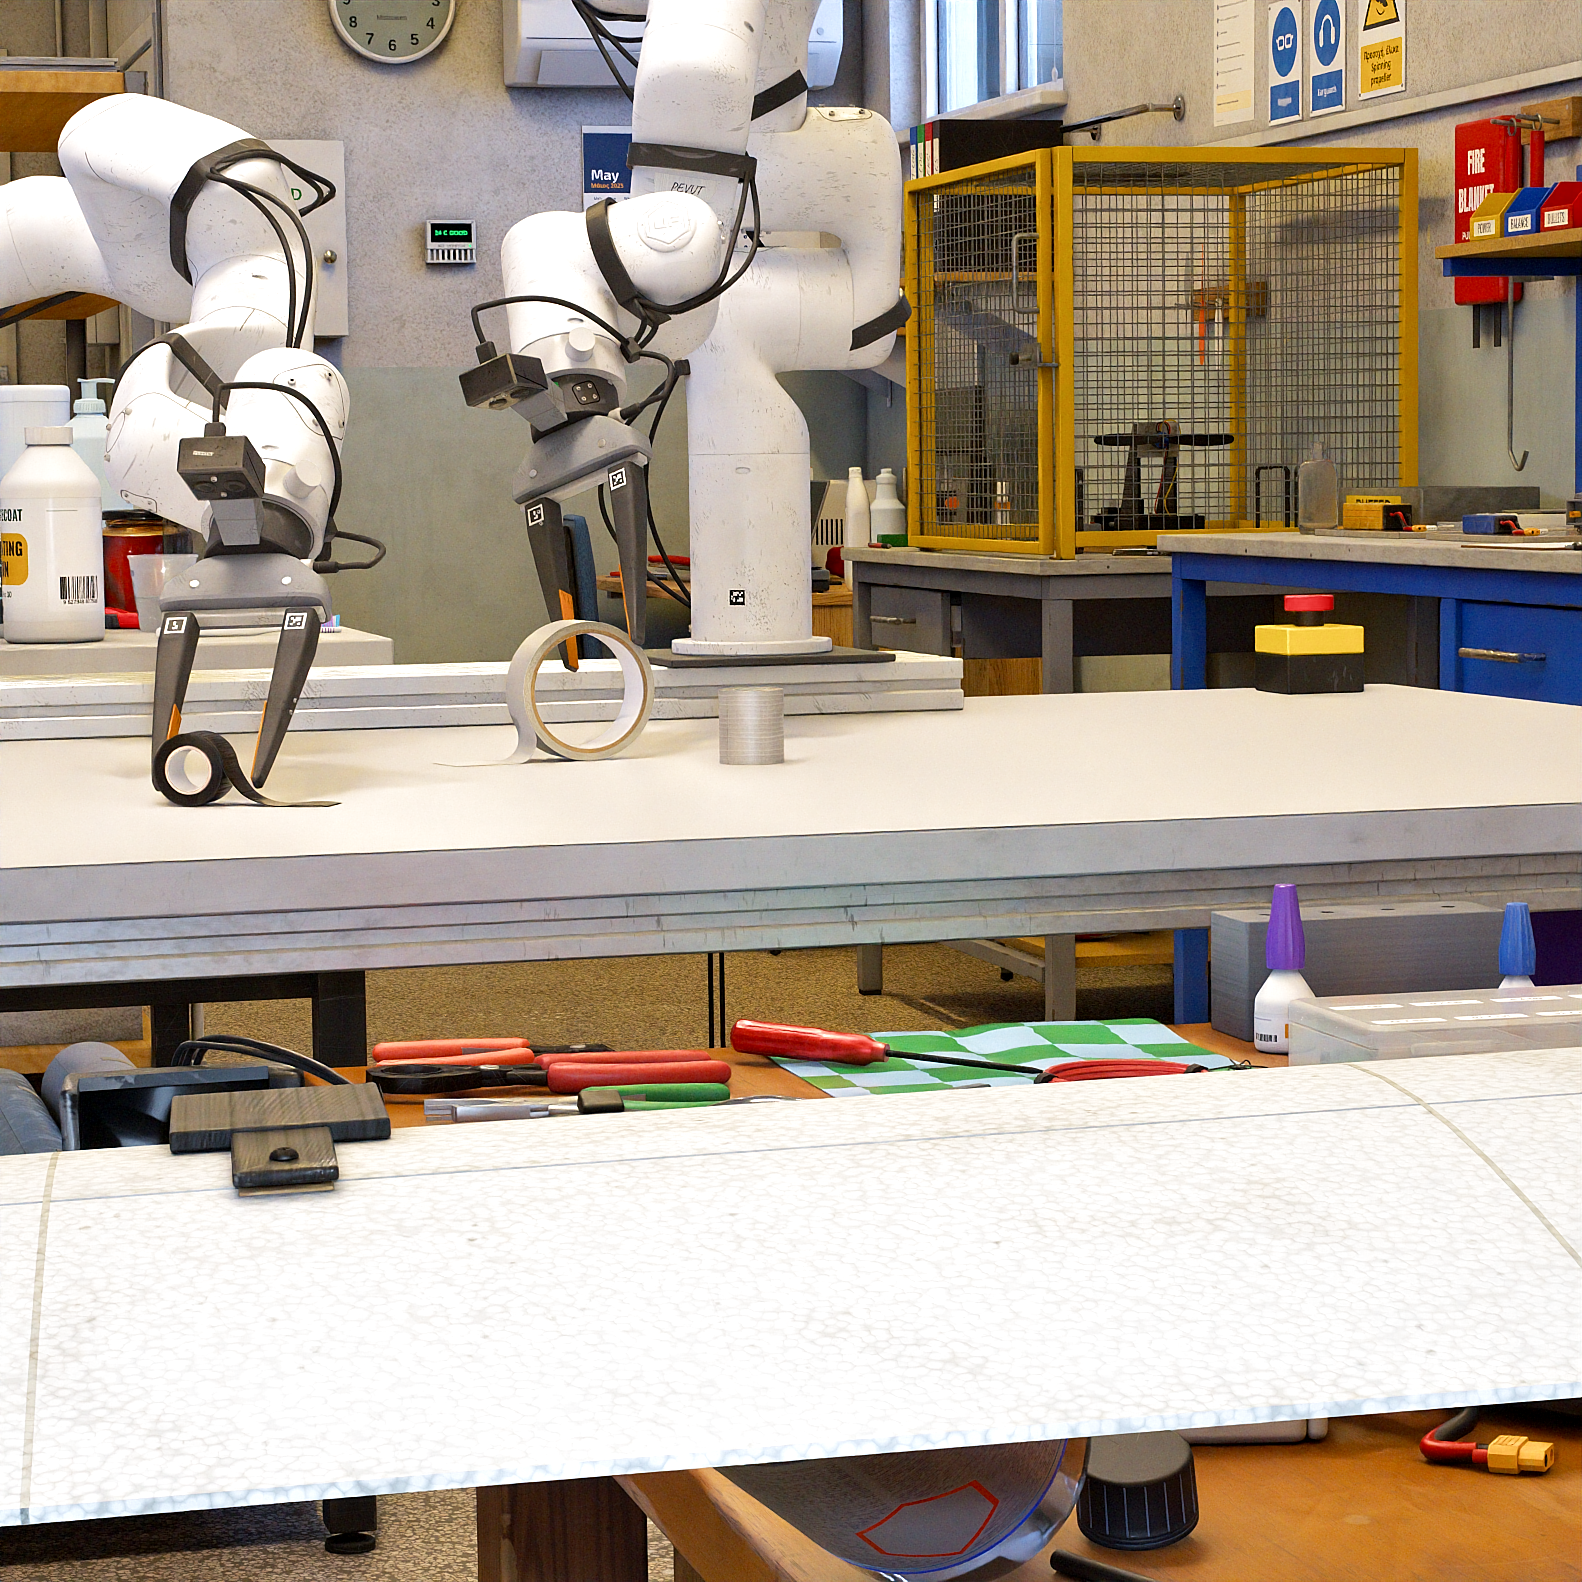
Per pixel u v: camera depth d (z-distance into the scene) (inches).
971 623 281.73
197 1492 25.27
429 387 386.57
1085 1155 30.64
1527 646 190.46
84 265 114.53
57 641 146.47
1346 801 90.47
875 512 360.48
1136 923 87.09
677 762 104.78
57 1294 28.24
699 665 121.40
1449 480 264.28
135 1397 26.57
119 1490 25.32
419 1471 25.50
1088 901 87.05
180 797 93.25
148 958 81.02
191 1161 31.52
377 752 109.87
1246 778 97.18
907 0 385.47
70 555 146.35
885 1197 29.78
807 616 124.75
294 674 95.00
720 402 123.21
